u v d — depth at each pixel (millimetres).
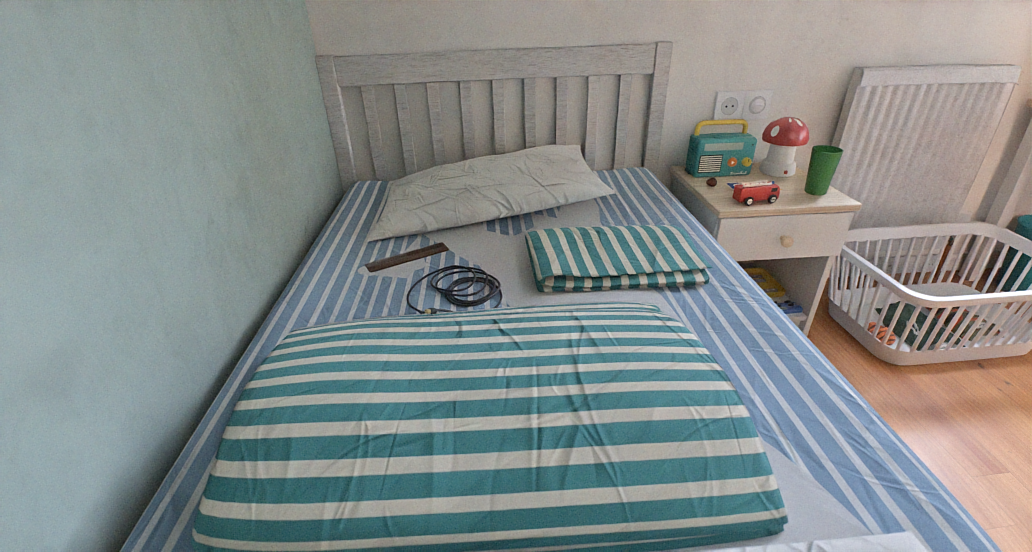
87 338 514
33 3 463
